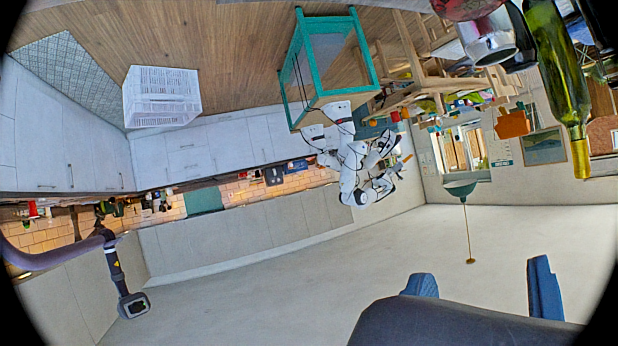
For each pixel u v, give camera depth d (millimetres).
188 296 2897
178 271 3216
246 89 2901
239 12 1471
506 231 2501
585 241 1473
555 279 71
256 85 2857
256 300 2570
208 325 2113
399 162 2000
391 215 4873
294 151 3765
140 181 3021
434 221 3833
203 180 3351
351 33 2102
